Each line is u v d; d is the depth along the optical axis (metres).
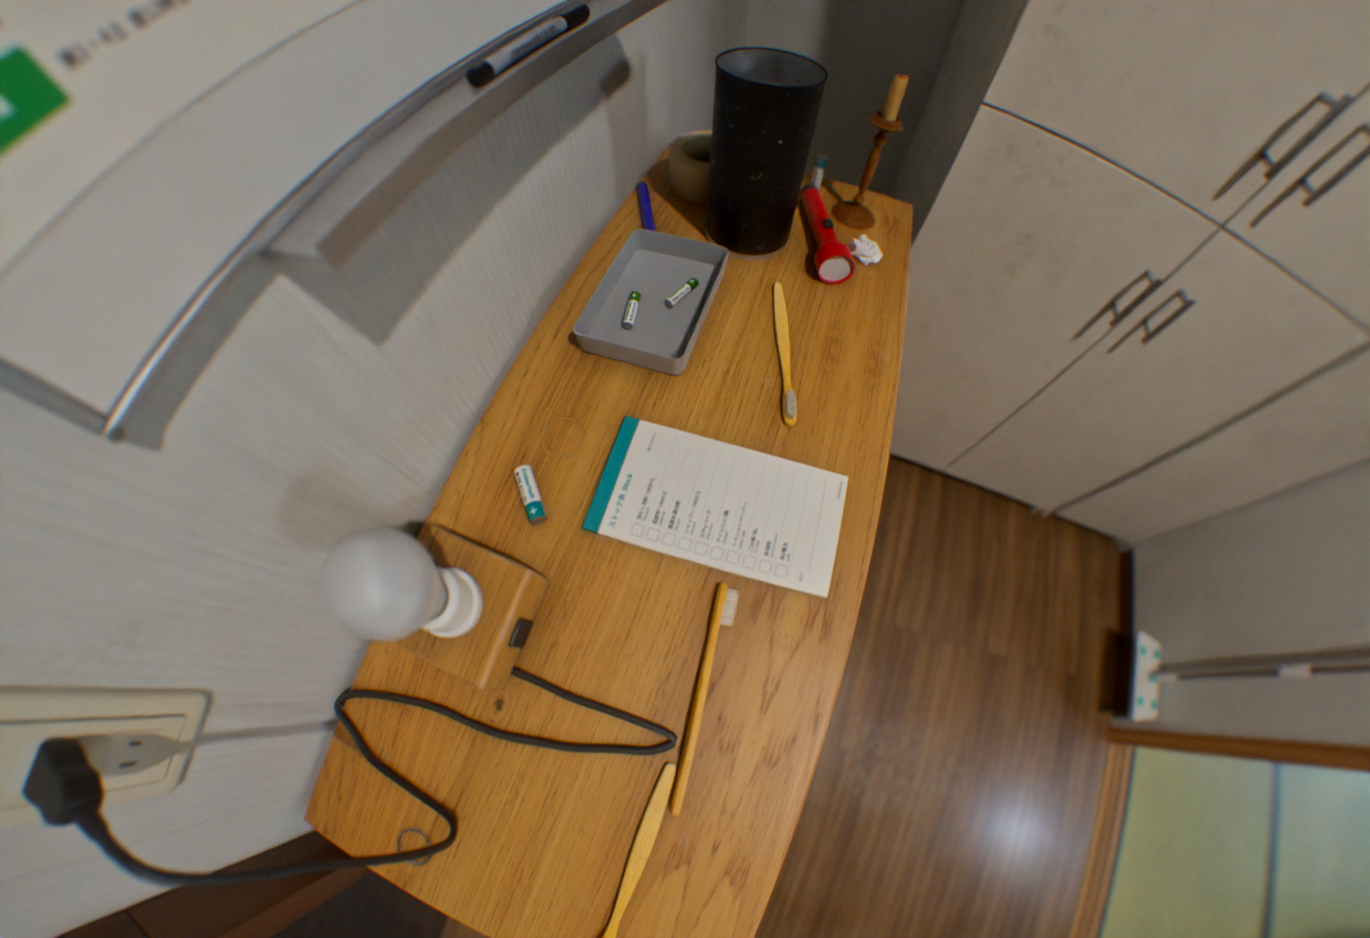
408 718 0.292
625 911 0.243
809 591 0.336
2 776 0.072
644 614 0.332
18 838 0.076
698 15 0.507
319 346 0.216
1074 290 0.569
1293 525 0.596
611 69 0.384
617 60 0.385
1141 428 0.728
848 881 0.826
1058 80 0.346
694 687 0.312
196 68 0.092
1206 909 0.672
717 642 0.325
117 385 0.108
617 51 0.377
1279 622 0.574
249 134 0.124
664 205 0.519
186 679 0.163
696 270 0.469
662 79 0.499
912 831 0.870
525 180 0.343
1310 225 0.292
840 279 0.467
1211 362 0.526
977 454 1.054
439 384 0.339
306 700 0.260
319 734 0.277
